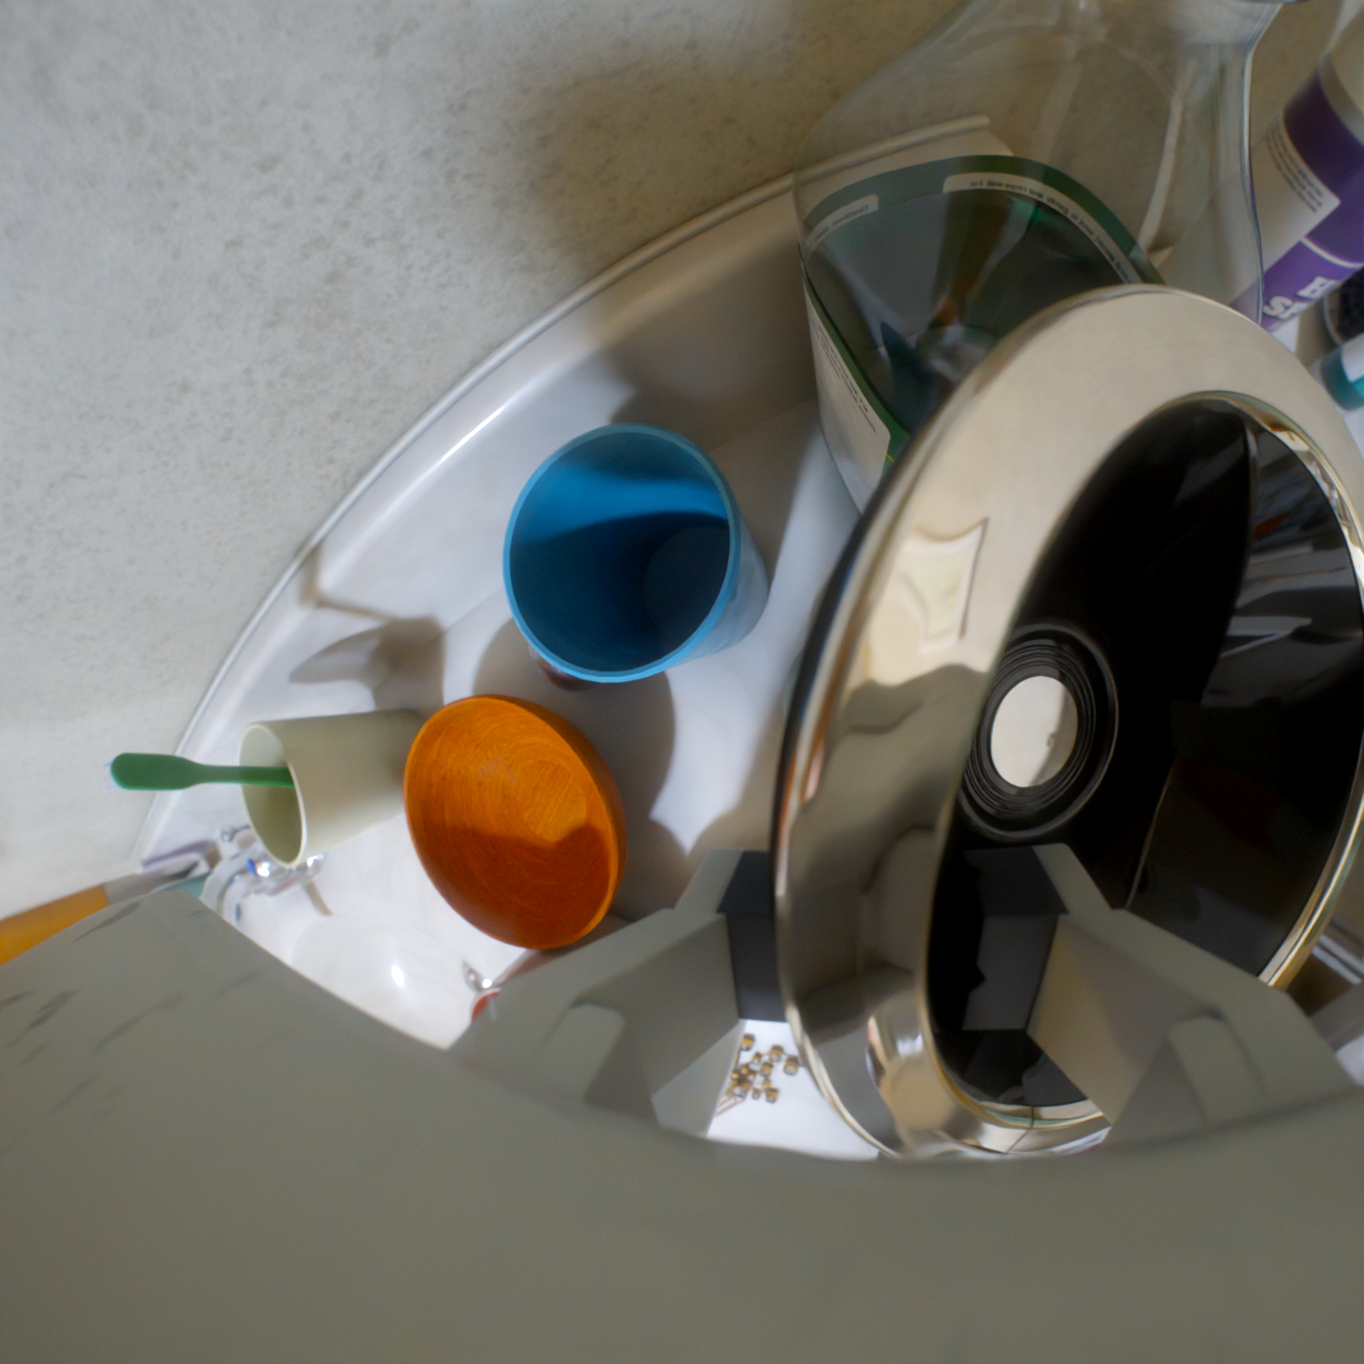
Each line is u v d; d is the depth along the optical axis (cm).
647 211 9.9
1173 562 5.6
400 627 24.3
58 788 16.1
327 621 19.3
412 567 19.4
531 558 14.4
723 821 22.8
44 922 26.2
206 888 26.5
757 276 11.7
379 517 15.4
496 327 12.0
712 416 19.2
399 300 9.3
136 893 51.2
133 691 15.8
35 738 11.8
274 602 17.8
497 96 5.1
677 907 5.4
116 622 11.7
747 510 20.6
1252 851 5.5
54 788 15.7
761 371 17.1
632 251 11.2
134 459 7.6
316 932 40.4
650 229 10.6
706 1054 13.9
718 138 7.9
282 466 12.1
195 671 18.6
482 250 9.1
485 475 16.1
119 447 6.9
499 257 9.6
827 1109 23.4
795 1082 23.7
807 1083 23.5
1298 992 41.7
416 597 22.2
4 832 13.9
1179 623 6.3
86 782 18.2
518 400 13.4
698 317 12.8
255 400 9.2
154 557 11.0
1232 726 6.0
